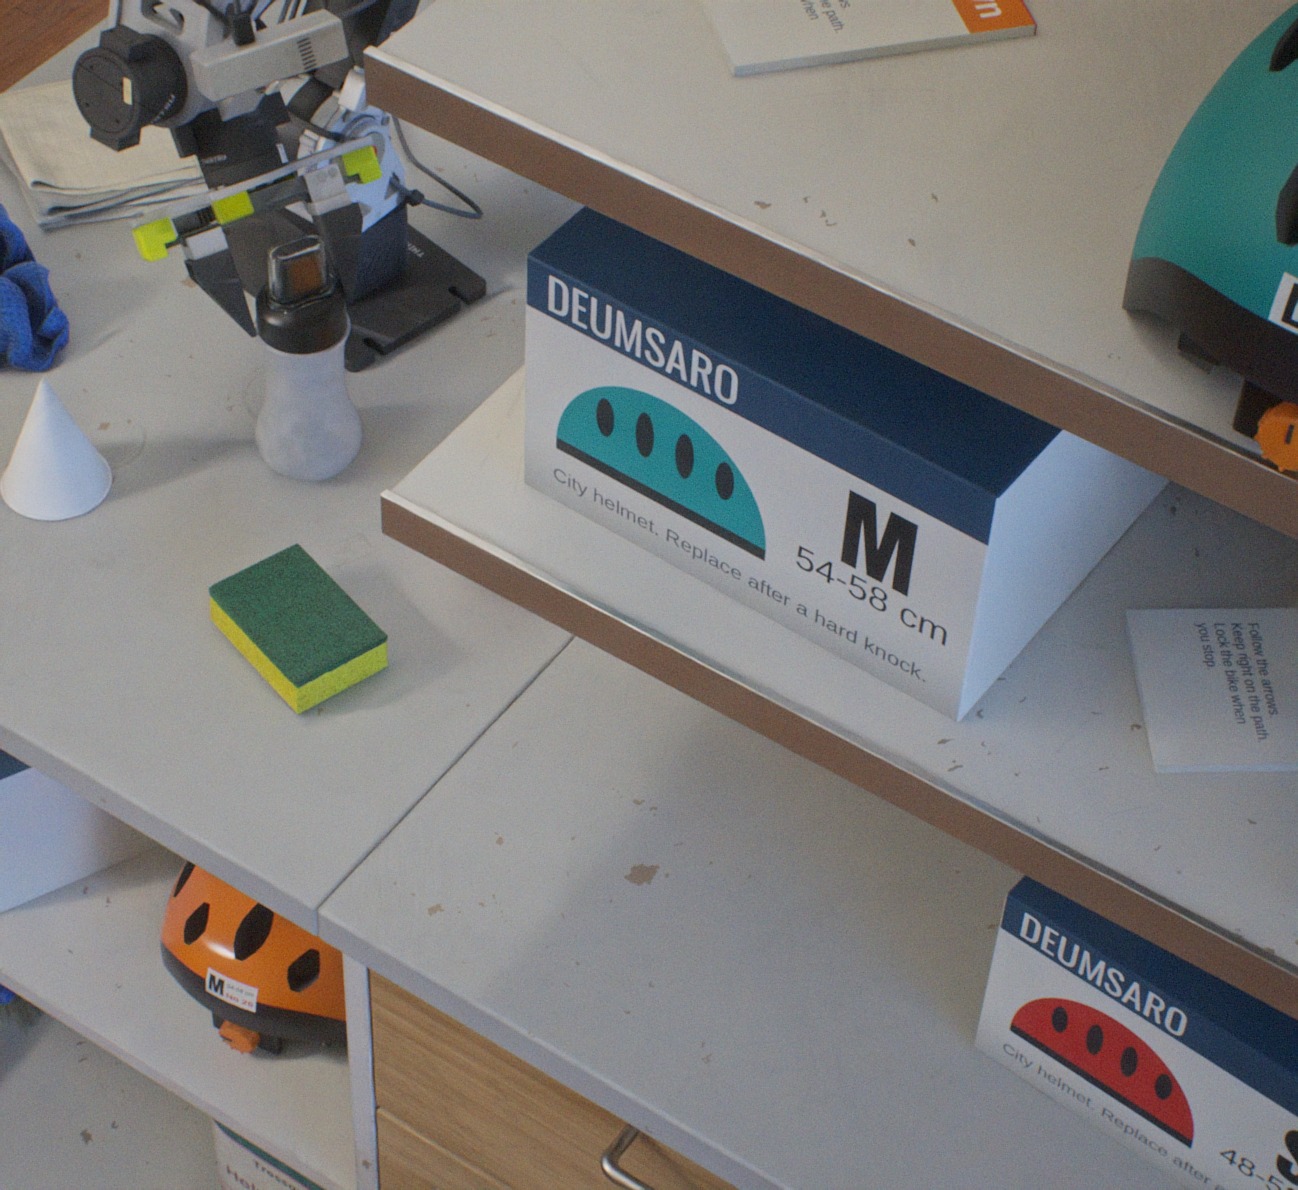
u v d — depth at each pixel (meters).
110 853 2.247
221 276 1.899
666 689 1.896
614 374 1.502
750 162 1.340
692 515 1.533
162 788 1.827
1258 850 1.457
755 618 1.547
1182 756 1.487
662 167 1.335
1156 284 1.217
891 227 1.314
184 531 1.973
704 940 1.765
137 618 1.920
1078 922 1.602
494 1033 1.737
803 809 1.835
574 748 1.861
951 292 1.286
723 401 1.463
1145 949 1.592
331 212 1.910
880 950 1.765
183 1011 2.174
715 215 1.310
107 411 2.047
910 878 1.802
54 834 2.197
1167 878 1.443
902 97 1.376
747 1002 1.737
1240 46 1.412
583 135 1.349
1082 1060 1.657
